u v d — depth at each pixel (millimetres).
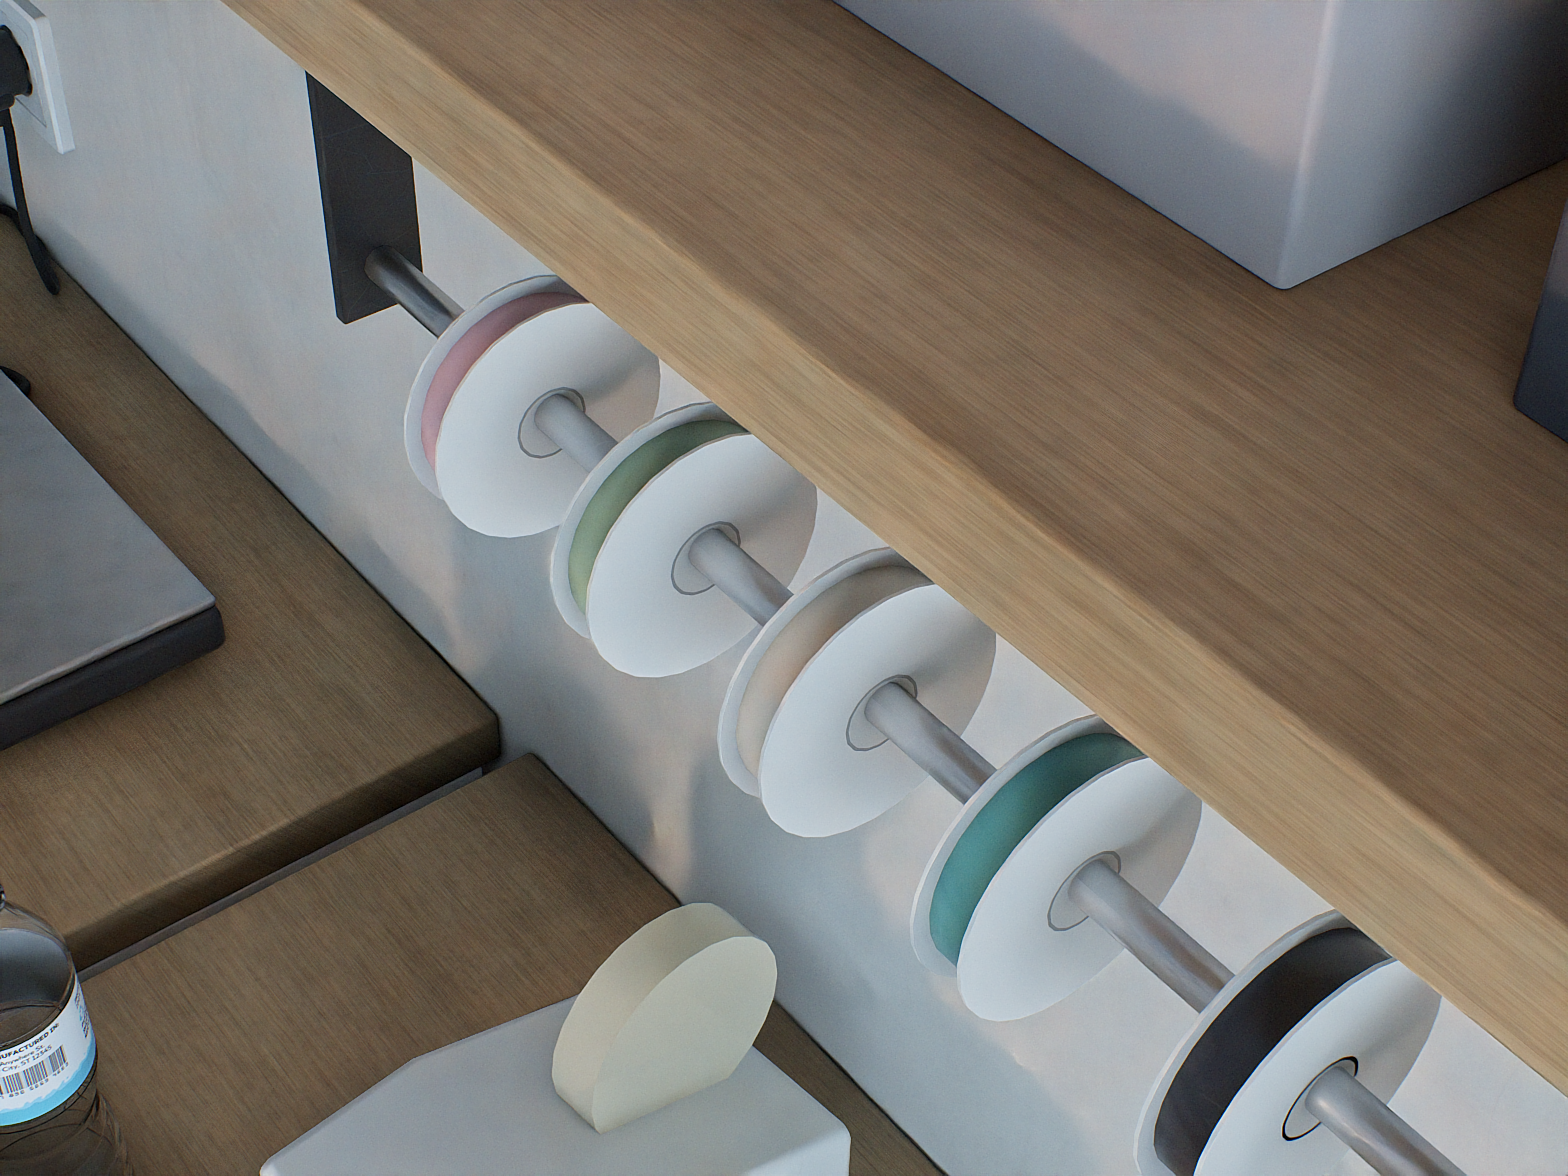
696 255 380
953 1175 992
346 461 1218
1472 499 338
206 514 1298
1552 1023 288
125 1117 1008
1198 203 382
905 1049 980
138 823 1131
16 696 1139
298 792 1147
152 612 1177
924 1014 953
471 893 1102
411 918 1091
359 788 1153
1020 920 560
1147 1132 522
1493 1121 693
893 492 358
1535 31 377
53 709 1155
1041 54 398
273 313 1216
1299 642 315
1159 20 372
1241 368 360
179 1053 1033
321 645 1223
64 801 1140
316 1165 850
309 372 1209
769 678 597
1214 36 364
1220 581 324
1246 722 312
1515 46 376
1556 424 347
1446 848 291
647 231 386
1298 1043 502
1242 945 758
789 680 593
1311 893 718
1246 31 358
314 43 458
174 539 1282
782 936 1031
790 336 365
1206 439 347
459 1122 864
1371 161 369
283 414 1265
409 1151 855
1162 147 383
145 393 1376
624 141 404
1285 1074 507
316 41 457
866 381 356
